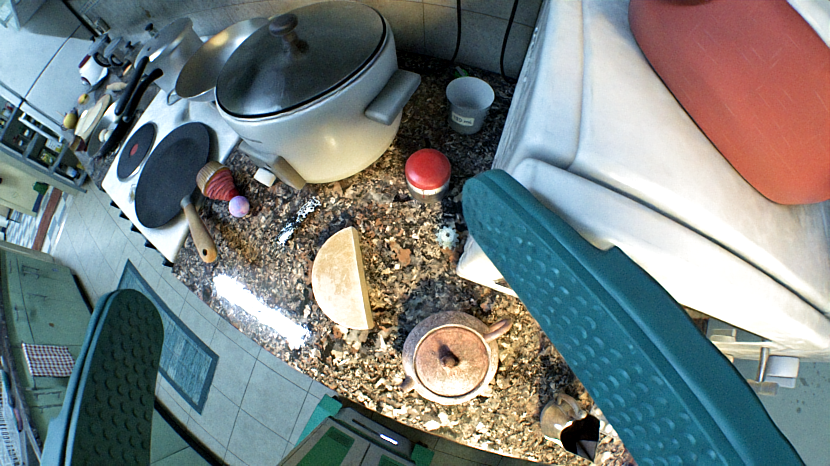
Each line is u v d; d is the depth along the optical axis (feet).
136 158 1.507
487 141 1.357
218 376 3.508
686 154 0.317
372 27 0.870
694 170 0.307
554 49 0.400
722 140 0.287
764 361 0.314
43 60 1.399
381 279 1.155
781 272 0.233
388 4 1.319
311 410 3.347
